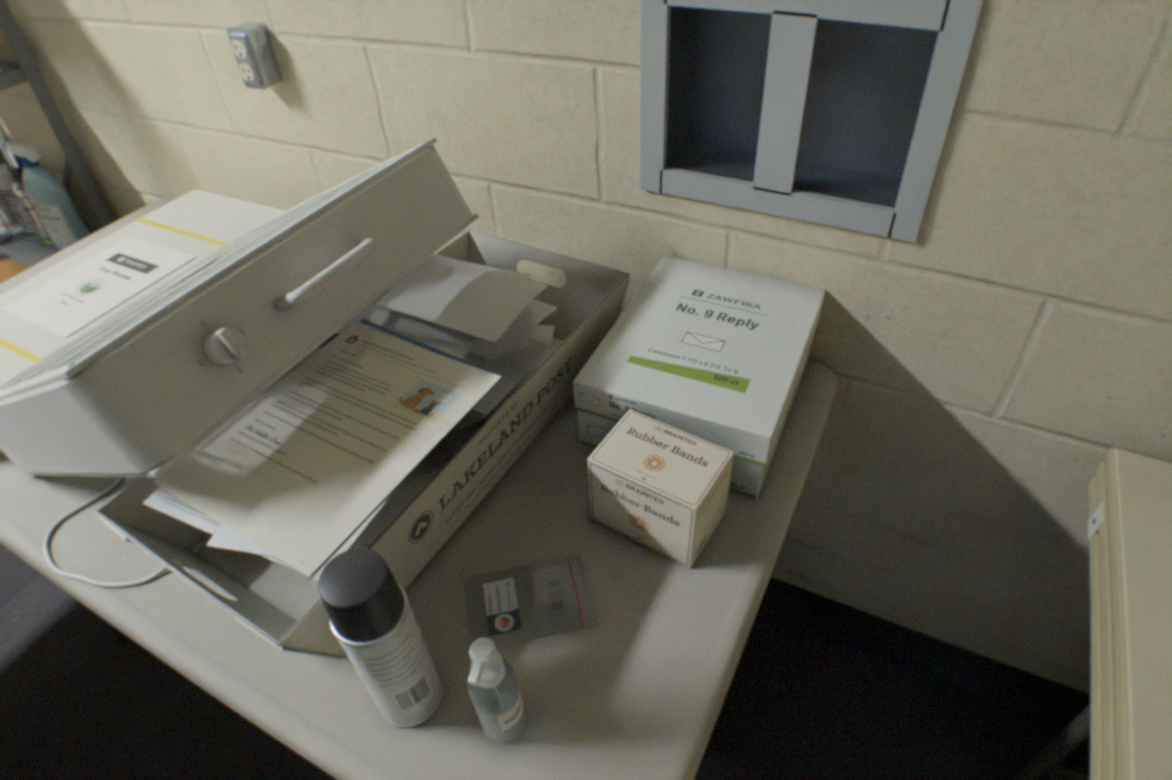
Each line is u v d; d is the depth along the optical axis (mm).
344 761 616
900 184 896
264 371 662
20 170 1662
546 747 620
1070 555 1028
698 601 725
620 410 826
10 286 1287
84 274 1163
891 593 1270
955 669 1307
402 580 734
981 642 1236
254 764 1289
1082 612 1083
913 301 905
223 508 618
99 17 1327
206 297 625
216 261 827
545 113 994
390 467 647
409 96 1090
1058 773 988
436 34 996
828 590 1350
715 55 926
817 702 1335
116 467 615
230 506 619
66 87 1534
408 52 1038
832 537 1253
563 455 892
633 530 775
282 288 684
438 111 1081
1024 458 966
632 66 889
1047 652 1173
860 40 832
